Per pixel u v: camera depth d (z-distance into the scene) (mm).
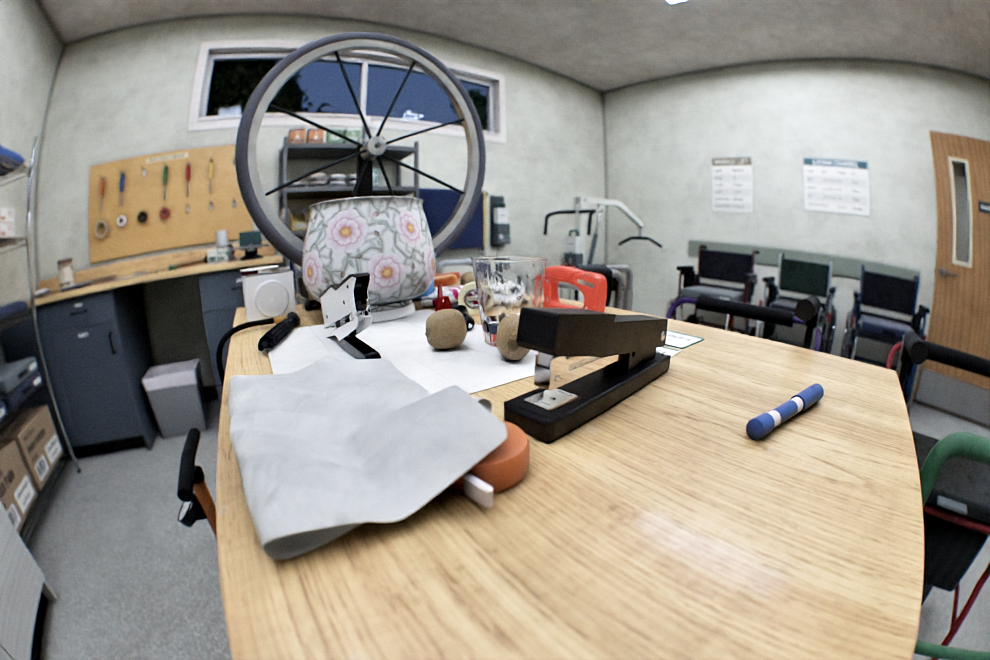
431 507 177
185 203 1729
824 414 233
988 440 101
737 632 87
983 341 920
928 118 1049
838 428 208
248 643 84
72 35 683
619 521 161
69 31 625
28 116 634
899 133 1346
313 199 2254
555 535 156
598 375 310
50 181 1031
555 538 154
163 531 894
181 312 1856
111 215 1415
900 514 103
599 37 2399
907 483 122
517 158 3162
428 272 618
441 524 165
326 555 138
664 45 2347
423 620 110
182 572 753
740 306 896
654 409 279
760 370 347
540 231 3481
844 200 1946
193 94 1557
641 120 3363
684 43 2235
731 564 121
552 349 231
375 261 540
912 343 286
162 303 1764
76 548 601
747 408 265
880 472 143
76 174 1169
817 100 1872
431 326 424
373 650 94
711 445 219
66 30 592
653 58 2628
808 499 146
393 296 579
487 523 166
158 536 861
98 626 386
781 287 2335
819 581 93
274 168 2045
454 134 2751
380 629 104
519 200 3267
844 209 1964
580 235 2887
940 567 229
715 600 105
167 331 1811
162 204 1632
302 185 1932
